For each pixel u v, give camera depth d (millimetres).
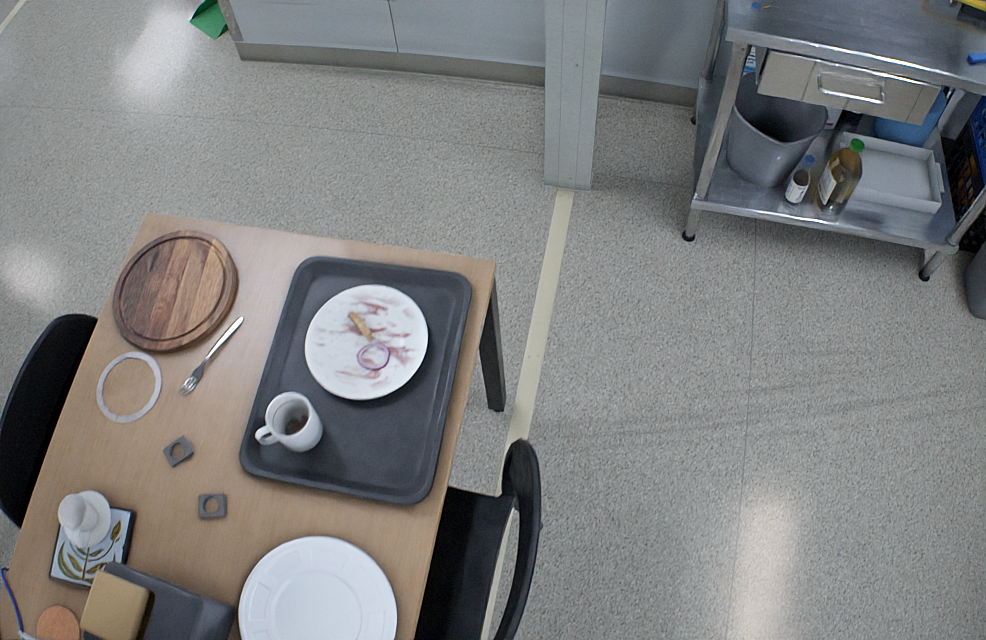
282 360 1365
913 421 2028
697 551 1879
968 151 2210
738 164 2159
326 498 1242
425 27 2539
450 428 1303
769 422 2049
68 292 2314
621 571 1861
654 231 2373
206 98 2733
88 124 2705
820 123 2020
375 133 2603
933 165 2165
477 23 2483
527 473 1237
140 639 1009
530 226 2392
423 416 1311
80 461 1270
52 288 2324
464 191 2466
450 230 2391
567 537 1911
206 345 1390
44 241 2425
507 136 2579
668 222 2389
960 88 1524
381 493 1225
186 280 1443
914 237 2086
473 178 2492
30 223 2469
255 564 1183
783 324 2200
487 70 2672
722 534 1898
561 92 2076
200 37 2921
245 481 1256
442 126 2610
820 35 1553
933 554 1828
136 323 1396
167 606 1004
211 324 1392
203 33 2933
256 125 2647
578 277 2296
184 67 2832
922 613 1748
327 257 1456
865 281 2266
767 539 1884
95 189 2533
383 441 1289
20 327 2249
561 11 1821
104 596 1006
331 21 2579
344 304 1407
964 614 1733
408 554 1193
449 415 1314
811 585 1814
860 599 1784
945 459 1963
